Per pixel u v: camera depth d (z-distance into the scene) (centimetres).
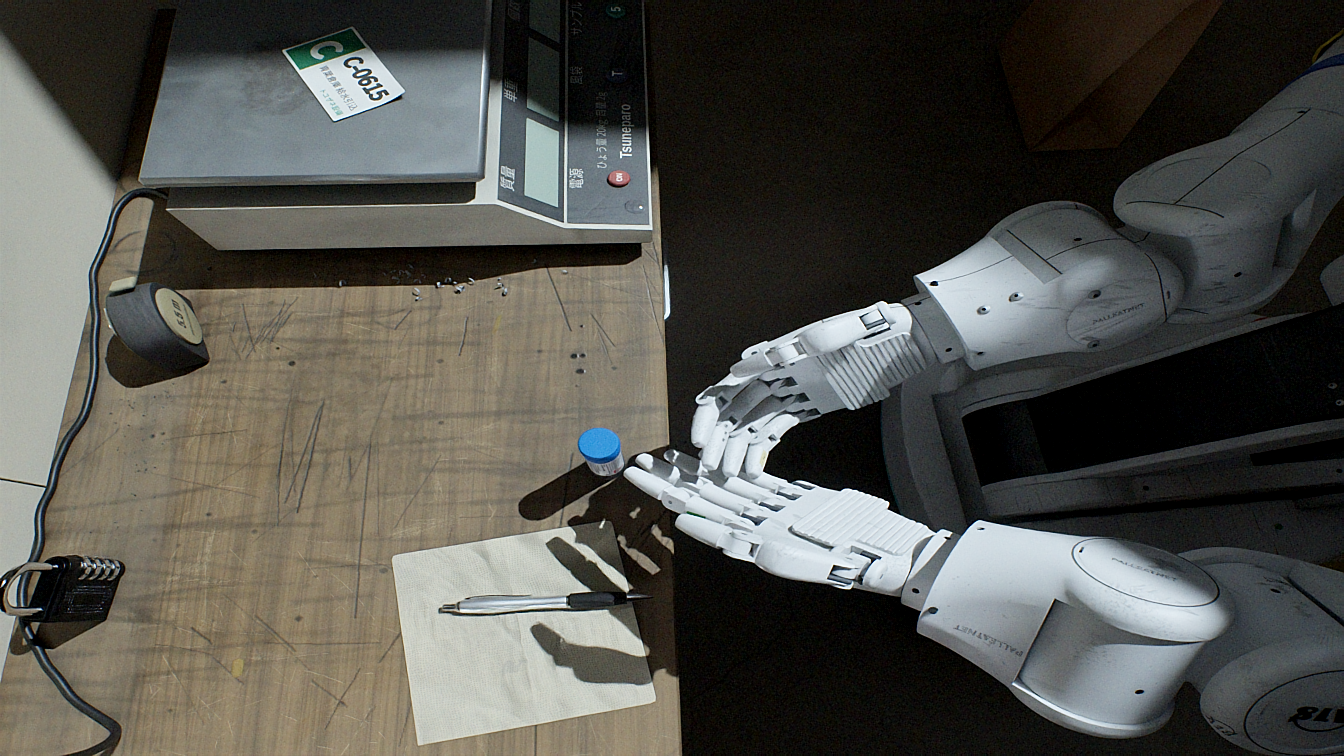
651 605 57.5
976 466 99.0
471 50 60.4
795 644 127.1
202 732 54.4
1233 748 122.2
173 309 60.4
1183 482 91.7
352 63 59.8
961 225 153.8
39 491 60.5
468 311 65.5
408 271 66.7
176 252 67.2
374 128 57.9
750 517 46.2
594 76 68.4
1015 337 45.2
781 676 125.4
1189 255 44.2
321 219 60.7
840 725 123.0
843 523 44.9
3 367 57.5
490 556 58.4
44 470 61.0
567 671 55.8
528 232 63.6
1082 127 156.0
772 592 129.8
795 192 156.2
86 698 55.1
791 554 38.8
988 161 158.9
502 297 65.9
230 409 62.4
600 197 64.2
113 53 70.7
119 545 58.7
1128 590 35.8
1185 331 105.4
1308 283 149.9
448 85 59.3
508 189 60.1
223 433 61.7
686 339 145.2
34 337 60.5
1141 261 42.1
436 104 58.7
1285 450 98.9
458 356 64.1
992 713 123.7
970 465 106.9
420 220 61.2
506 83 63.1
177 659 56.0
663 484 48.7
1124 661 36.0
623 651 56.3
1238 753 121.9
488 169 60.0
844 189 156.5
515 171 61.1
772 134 160.9
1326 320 67.0
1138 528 96.3
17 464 58.5
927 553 41.9
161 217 68.4
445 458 61.2
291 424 62.0
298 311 65.4
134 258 67.0
